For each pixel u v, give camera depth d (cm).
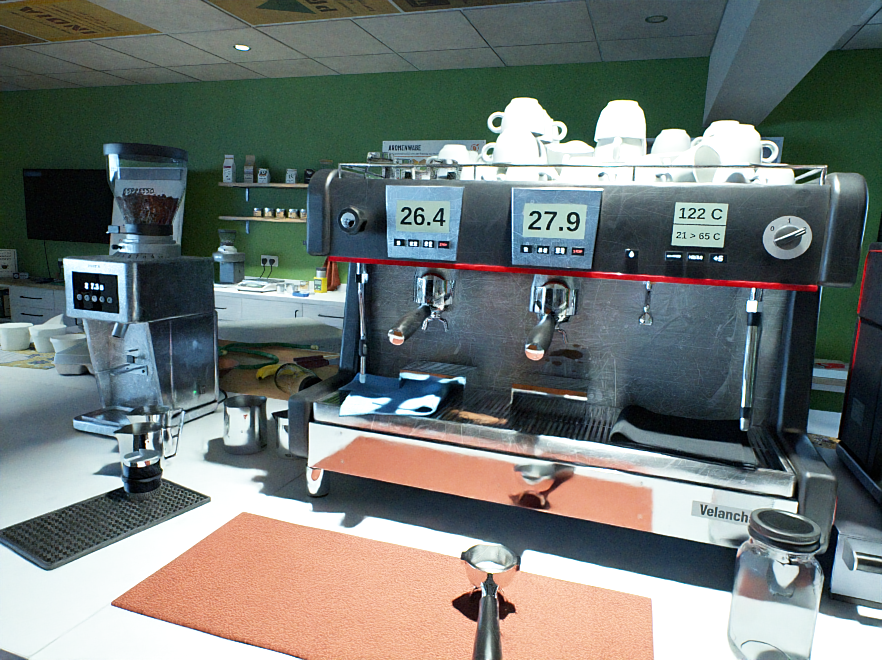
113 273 129.7
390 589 83.7
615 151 99.8
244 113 474.5
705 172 97.5
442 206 99.2
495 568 82.1
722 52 279.6
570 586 86.0
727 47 257.6
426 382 115.6
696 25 310.3
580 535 101.8
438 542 97.5
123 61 430.6
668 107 373.5
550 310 100.3
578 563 93.0
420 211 100.6
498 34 337.6
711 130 115.8
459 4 298.2
